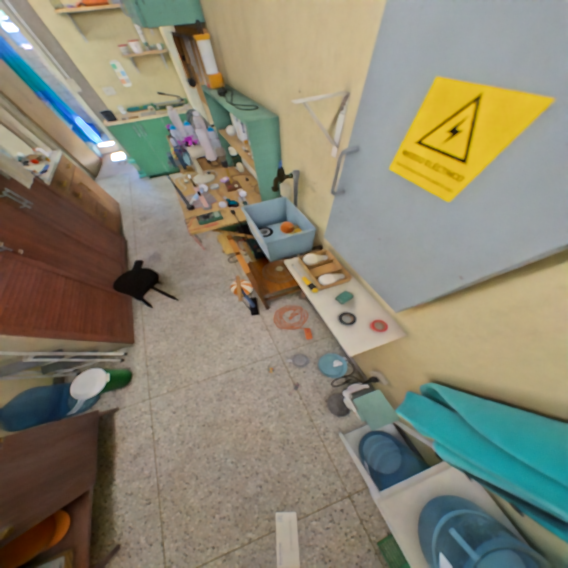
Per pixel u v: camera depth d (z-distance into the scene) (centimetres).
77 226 164.2
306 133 61.6
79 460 97.5
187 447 119.8
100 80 229.0
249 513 102.9
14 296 97.6
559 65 13.6
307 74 49.4
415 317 56.4
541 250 18.8
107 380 122.0
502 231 20.8
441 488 64.3
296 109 60.4
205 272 198.2
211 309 173.5
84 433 105.0
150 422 128.2
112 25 199.3
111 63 220.4
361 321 67.3
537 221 18.1
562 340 28.9
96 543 100.0
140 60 225.1
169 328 165.4
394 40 21.3
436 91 20.2
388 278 42.0
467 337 43.7
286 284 134.2
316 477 109.2
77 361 131.2
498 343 37.9
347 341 63.7
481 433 33.6
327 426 121.8
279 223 102.9
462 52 17.3
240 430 123.1
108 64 220.5
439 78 19.5
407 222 30.9
